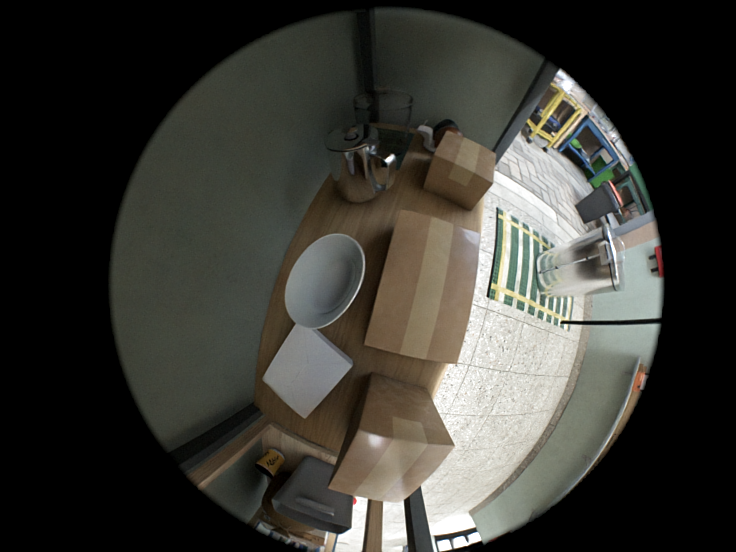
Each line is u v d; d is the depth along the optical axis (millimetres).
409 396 270
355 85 277
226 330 254
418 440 145
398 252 292
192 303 156
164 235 77
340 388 336
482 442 510
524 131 866
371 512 140
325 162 417
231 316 267
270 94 112
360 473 130
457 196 368
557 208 703
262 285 362
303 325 281
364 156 249
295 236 390
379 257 378
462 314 275
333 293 361
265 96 107
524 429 500
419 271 287
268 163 230
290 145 255
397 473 130
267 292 390
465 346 595
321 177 439
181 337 128
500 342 592
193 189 102
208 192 133
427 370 341
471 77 184
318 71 141
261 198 262
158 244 69
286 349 303
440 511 369
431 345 269
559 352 566
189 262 139
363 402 222
